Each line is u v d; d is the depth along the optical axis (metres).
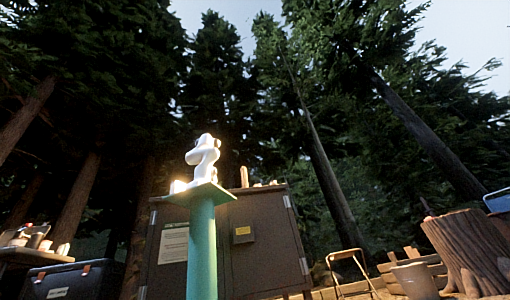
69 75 6.035
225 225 1.443
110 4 8.038
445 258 1.393
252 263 1.314
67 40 6.276
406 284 1.366
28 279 1.234
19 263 1.392
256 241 1.399
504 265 1.156
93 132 7.408
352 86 10.805
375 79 8.539
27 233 1.520
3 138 5.003
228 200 1.340
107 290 1.336
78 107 6.796
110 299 1.366
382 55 8.555
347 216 5.431
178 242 1.345
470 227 1.305
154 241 1.335
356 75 9.848
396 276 1.434
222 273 1.263
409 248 1.947
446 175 5.981
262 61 9.619
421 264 1.367
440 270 1.674
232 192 1.569
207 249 1.025
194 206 1.157
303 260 1.352
